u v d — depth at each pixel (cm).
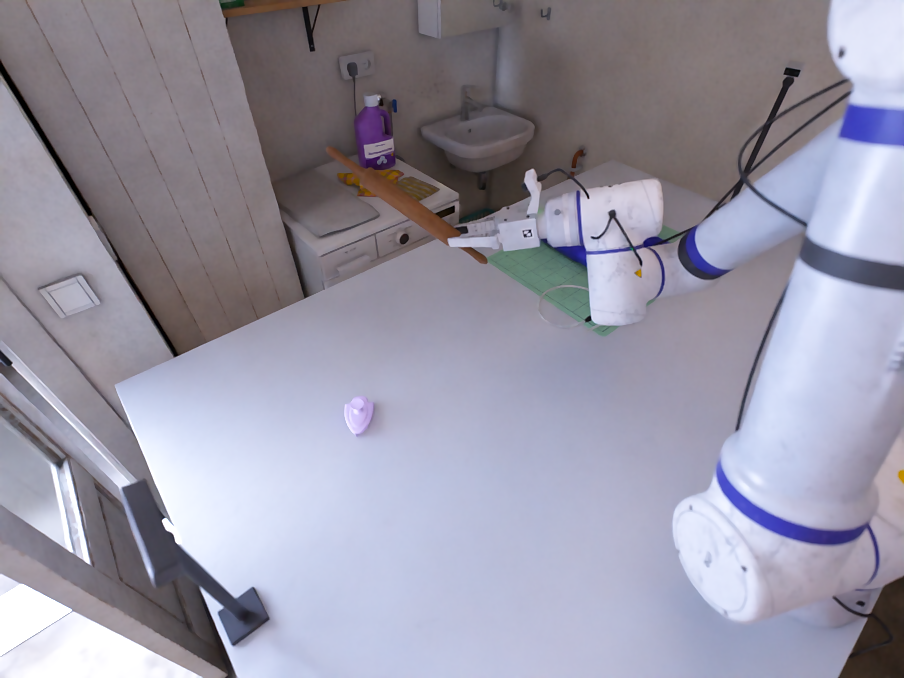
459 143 210.1
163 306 144.1
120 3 101.3
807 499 50.6
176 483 90.5
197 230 138.2
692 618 74.2
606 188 81.9
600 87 197.4
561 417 101.6
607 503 87.7
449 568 79.5
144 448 96.0
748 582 55.2
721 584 60.0
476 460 94.2
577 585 77.6
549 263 141.4
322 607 75.2
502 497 88.6
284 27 165.3
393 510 86.7
